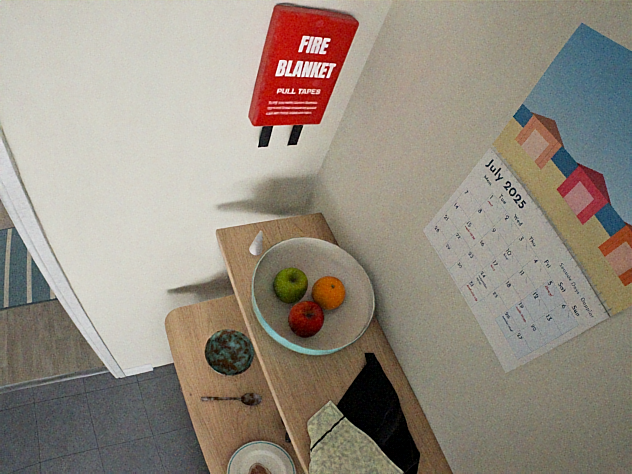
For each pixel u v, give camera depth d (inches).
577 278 15.54
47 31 15.78
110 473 54.82
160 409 65.84
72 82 19.10
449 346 25.22
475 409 23.28
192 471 60.29
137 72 20.93
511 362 20.04
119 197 29.47
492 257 20.66
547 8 13.89
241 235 34.37
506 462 20.61
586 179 14.33
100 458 55.84
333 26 22.23
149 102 23.31
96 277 37.34
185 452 62.20
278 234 35.69
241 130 29.30
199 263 43.98
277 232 35.80
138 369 66.92
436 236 24.77
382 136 28.17
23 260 73.22
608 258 13.83
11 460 50.40
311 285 33.03
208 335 43.45
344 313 31.98
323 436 24.83
